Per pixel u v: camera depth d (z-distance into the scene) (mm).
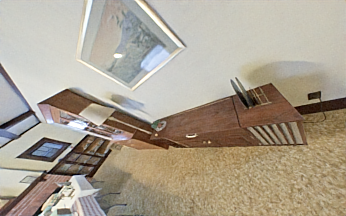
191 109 1233
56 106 1192
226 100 951
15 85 1476
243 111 753
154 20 572
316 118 964
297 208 711
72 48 813
